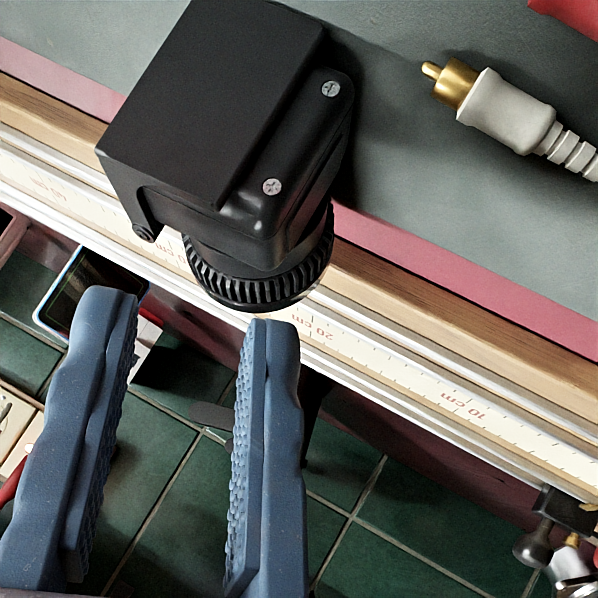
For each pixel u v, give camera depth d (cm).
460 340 23.2
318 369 36.2
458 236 19.2
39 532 9.4
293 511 10.8
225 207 14.3
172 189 13.8
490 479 45.7
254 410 12.1
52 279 65.5
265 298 19.8
